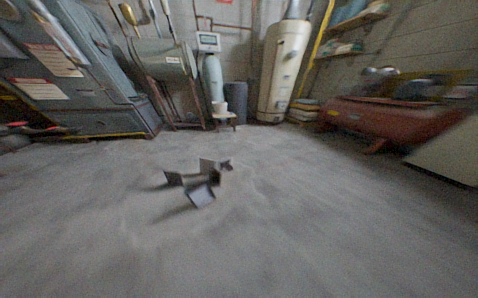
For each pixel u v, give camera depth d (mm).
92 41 1004
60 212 723
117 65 1255
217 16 1450
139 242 597
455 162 920
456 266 541
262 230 657
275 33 1386
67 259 535
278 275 504
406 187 959
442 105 1034
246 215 730
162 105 1606
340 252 577
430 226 694
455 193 914
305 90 2441
